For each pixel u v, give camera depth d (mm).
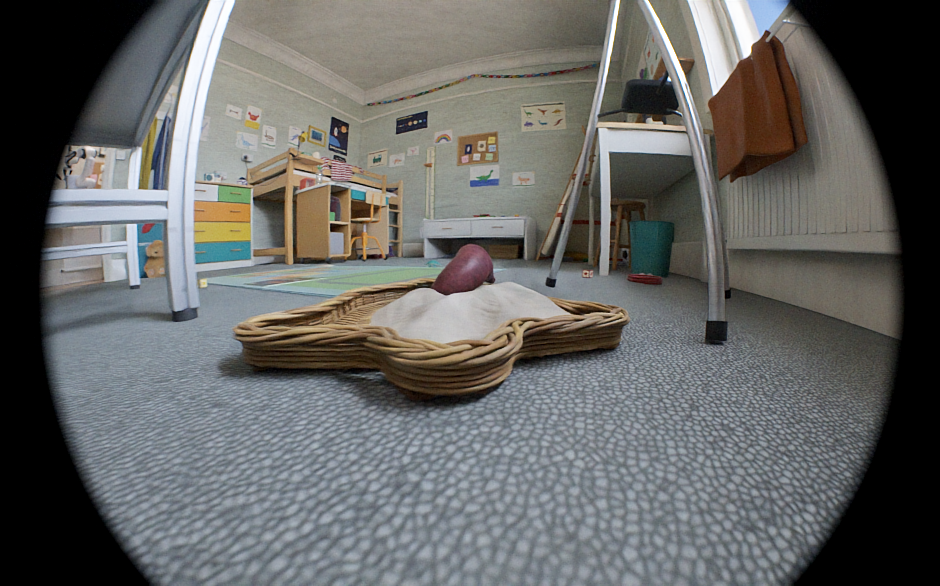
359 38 2587
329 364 210
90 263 1638
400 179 4120
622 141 1079
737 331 313
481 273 446
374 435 144
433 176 3907
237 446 112
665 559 60
